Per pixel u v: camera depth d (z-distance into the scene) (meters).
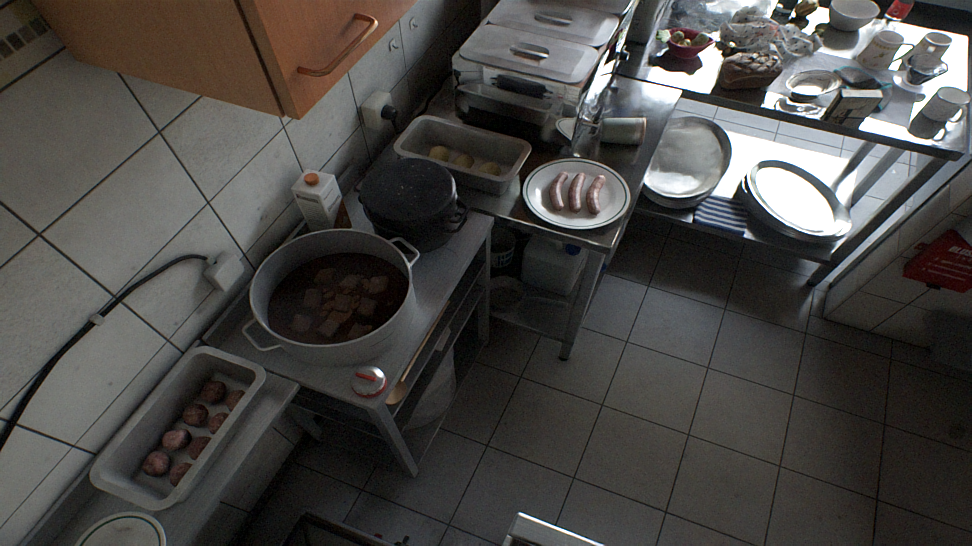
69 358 0.970
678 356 2.240
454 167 1.496
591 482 1.971
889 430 2.080
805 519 1.909
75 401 1.018
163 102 0.943
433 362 1.661
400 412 1.575
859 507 1.931
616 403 2.130
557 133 1.611
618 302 2.375
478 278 1.780
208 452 1.080
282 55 0.648
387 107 1.523
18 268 0.828
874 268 2.045
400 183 1.369
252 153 1.190
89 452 1.100
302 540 1.511
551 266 2.013
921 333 2.198
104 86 0.839
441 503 1.930
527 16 1.613
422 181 1.373
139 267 1.033
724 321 2.328
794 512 1.921
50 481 1.037
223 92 0.726
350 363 1.271
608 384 2.173
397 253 1.321
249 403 1.188
